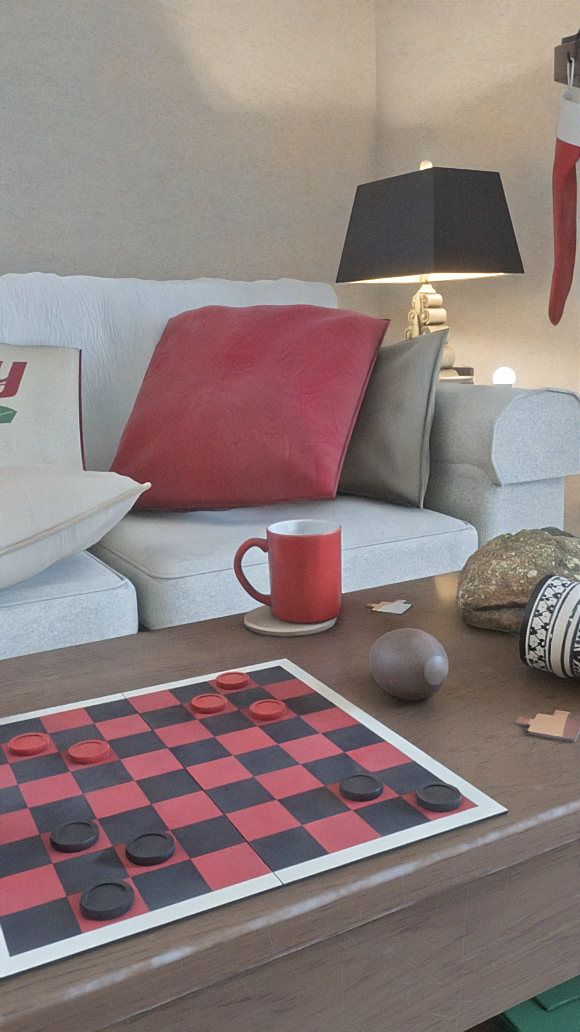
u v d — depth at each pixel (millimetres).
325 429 1528
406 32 3076
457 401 1682
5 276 1756
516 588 899
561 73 2047
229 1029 536
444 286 3127
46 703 784
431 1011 615
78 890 514
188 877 522
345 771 640
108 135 2532
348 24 3083
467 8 2892
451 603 1024
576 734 685
